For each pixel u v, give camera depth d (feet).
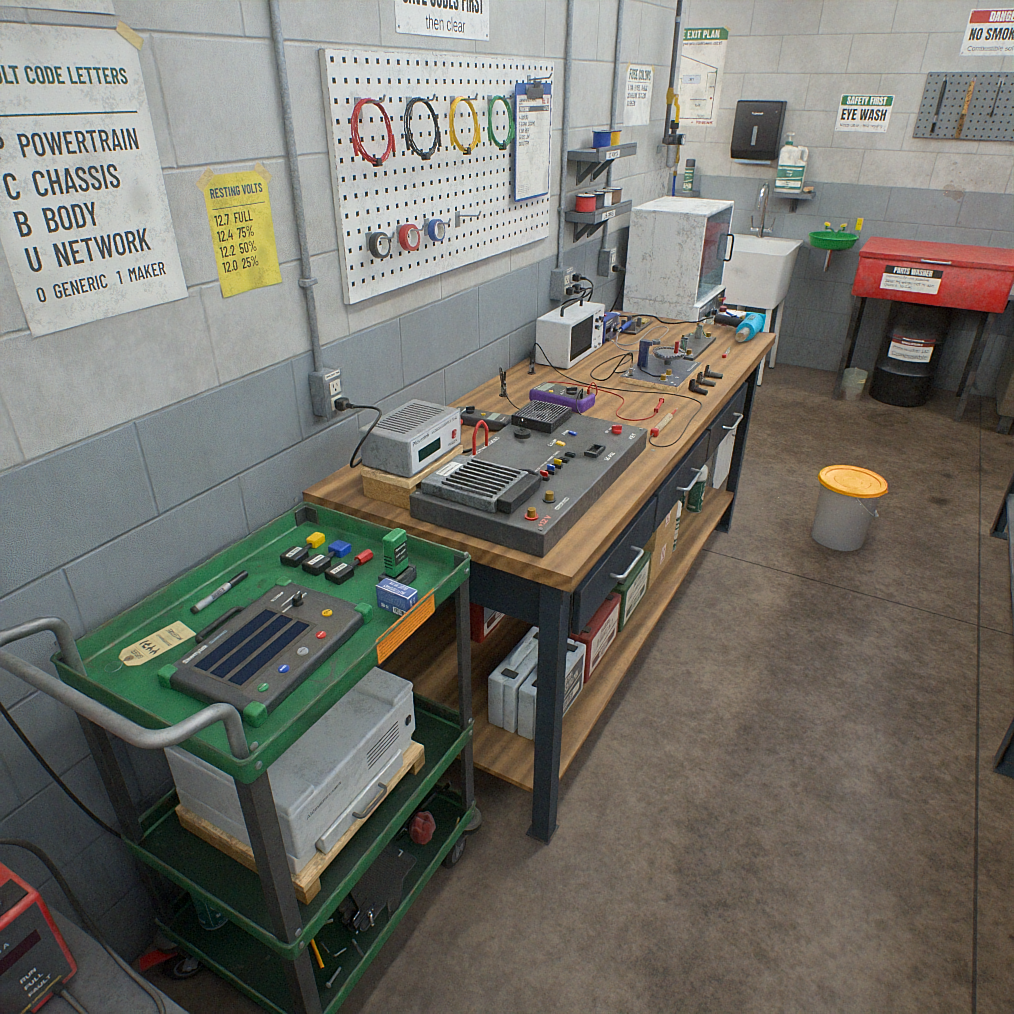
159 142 4.136
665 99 10.631
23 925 3.198
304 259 5.243
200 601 4.539
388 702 4.841
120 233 4.067
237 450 5.214
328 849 4.522
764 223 16.563
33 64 3.487
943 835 6.563
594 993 5.405
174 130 4.196
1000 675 8.355
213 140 4.429
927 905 5.999
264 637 4.175
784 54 15.007
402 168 5.898
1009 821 6.690
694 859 6.349
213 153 4.452
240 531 5.437
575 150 8.387
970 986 5.456
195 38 4.165
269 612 4.372
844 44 14.456
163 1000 3.459
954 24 13.532
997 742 7.499
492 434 6.841
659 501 6.672
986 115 13.821
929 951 5.678
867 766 7.227
